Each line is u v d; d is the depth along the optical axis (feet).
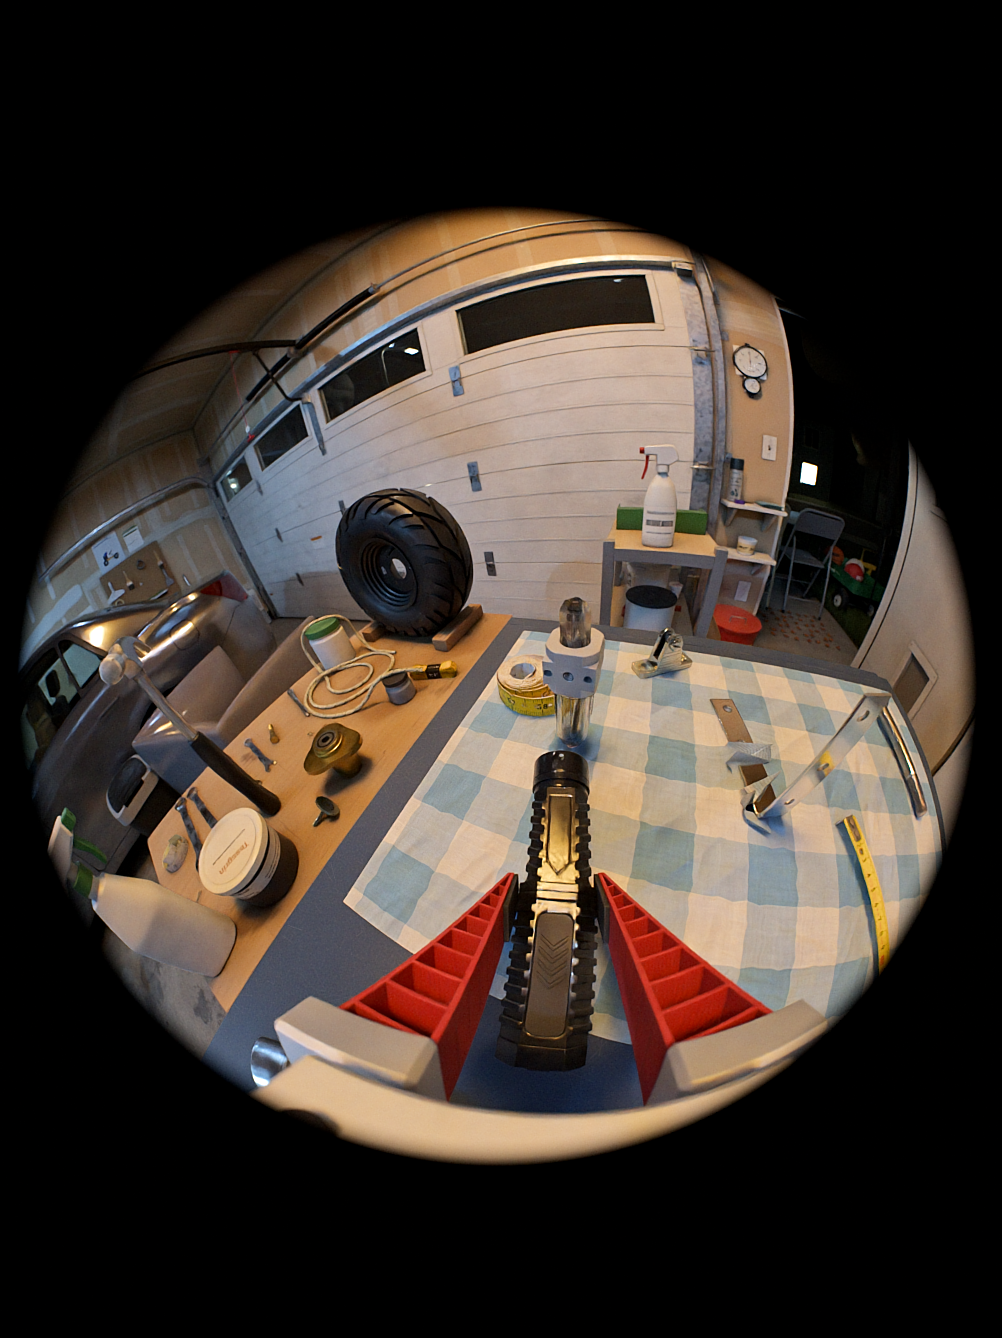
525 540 5.193
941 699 1.254
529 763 0.608
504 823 0.514
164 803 2.519
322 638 1.967
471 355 3.167
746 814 0.410
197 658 3.877
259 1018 0.232
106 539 4.470
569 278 1.800
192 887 0.859
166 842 1.044
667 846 0.424
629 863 0.418
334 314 2.675
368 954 0.355
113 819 2.314
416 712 1.618
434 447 4.551
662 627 3.051
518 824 0.508
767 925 0.274
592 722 0.664
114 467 3.530
